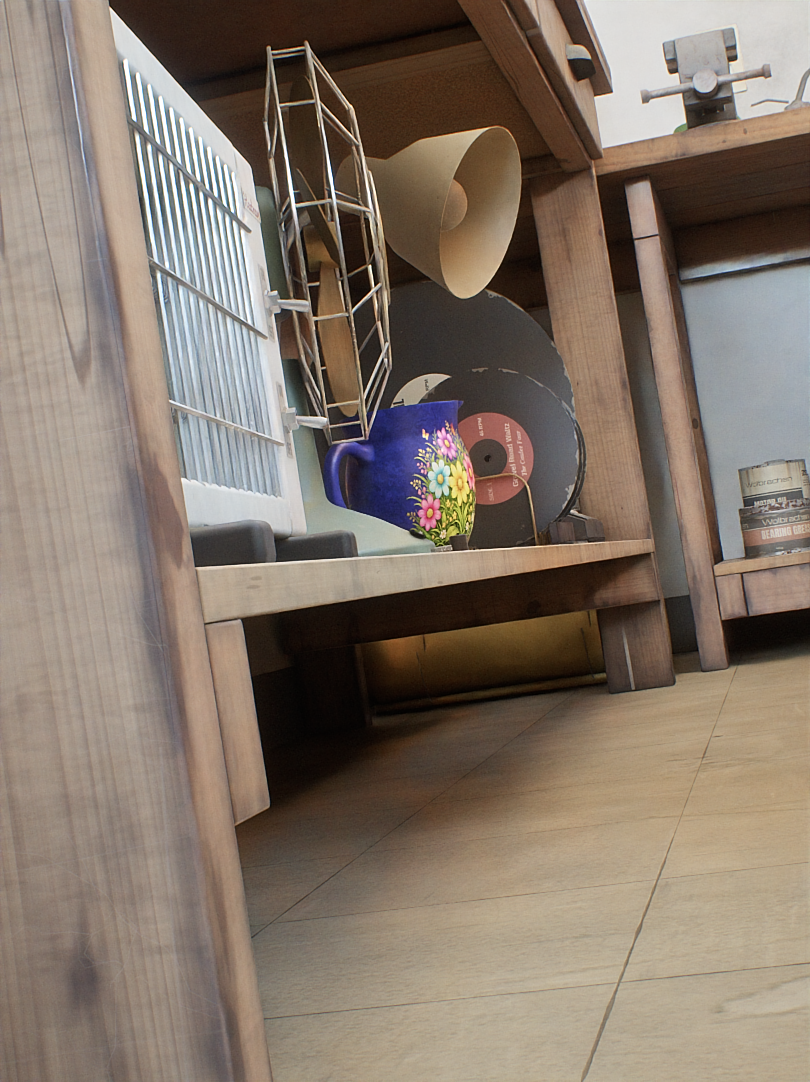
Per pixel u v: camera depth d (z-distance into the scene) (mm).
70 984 512
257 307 933
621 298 3038
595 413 2361
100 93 524
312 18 1663
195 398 746
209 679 537
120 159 533
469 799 1465
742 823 1127
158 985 507
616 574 2319
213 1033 503
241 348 932
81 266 510
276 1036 754
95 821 510
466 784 1575
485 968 823
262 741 2279
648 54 3024
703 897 911
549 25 1862
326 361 1162
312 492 1177
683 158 2443
